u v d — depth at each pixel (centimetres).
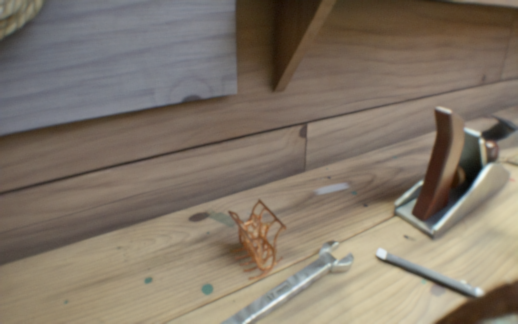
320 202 43.5
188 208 42.4
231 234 37.7
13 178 32.6
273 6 41.7
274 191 45.9
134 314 27.9
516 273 31.7
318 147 53.9
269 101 46.1
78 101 31.8
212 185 45.8
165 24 33.8
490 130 62.7
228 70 39.1
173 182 42.5
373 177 49.5
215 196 46.6
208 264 33.4
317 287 30.8
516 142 59.6
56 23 28.7
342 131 55.6
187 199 44.4
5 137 31.1
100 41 31.1
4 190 32.5
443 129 36.1
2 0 22.2
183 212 41.4
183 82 36.8
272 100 46.3
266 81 44.8
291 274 32.3
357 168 52.1
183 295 29.9
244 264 32.9
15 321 26.7
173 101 36.9
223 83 39.3
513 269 32.2
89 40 30.6
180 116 40.1
